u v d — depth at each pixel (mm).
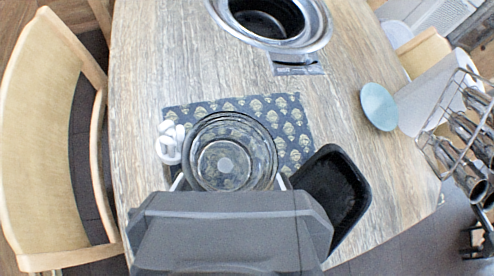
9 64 256
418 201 499
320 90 519
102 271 880
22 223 227
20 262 193
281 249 107
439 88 410
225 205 138
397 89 592
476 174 205
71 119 1049
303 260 99
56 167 357
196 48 481
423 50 640
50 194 317
